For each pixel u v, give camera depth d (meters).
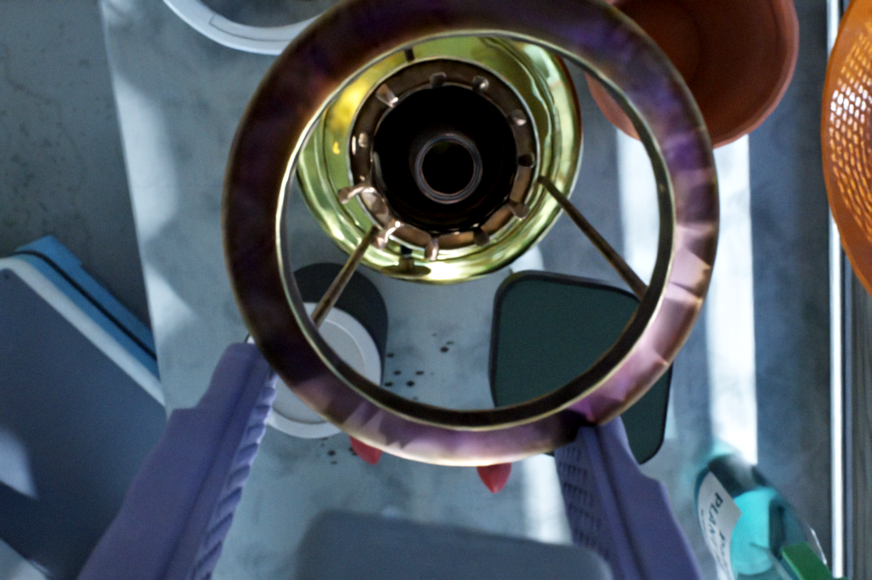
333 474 0.649
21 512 1.365
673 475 0.658
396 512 0.101
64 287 1.338
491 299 0.627
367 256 0.455
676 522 0.168
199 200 0.607
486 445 0.197
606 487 0.176
